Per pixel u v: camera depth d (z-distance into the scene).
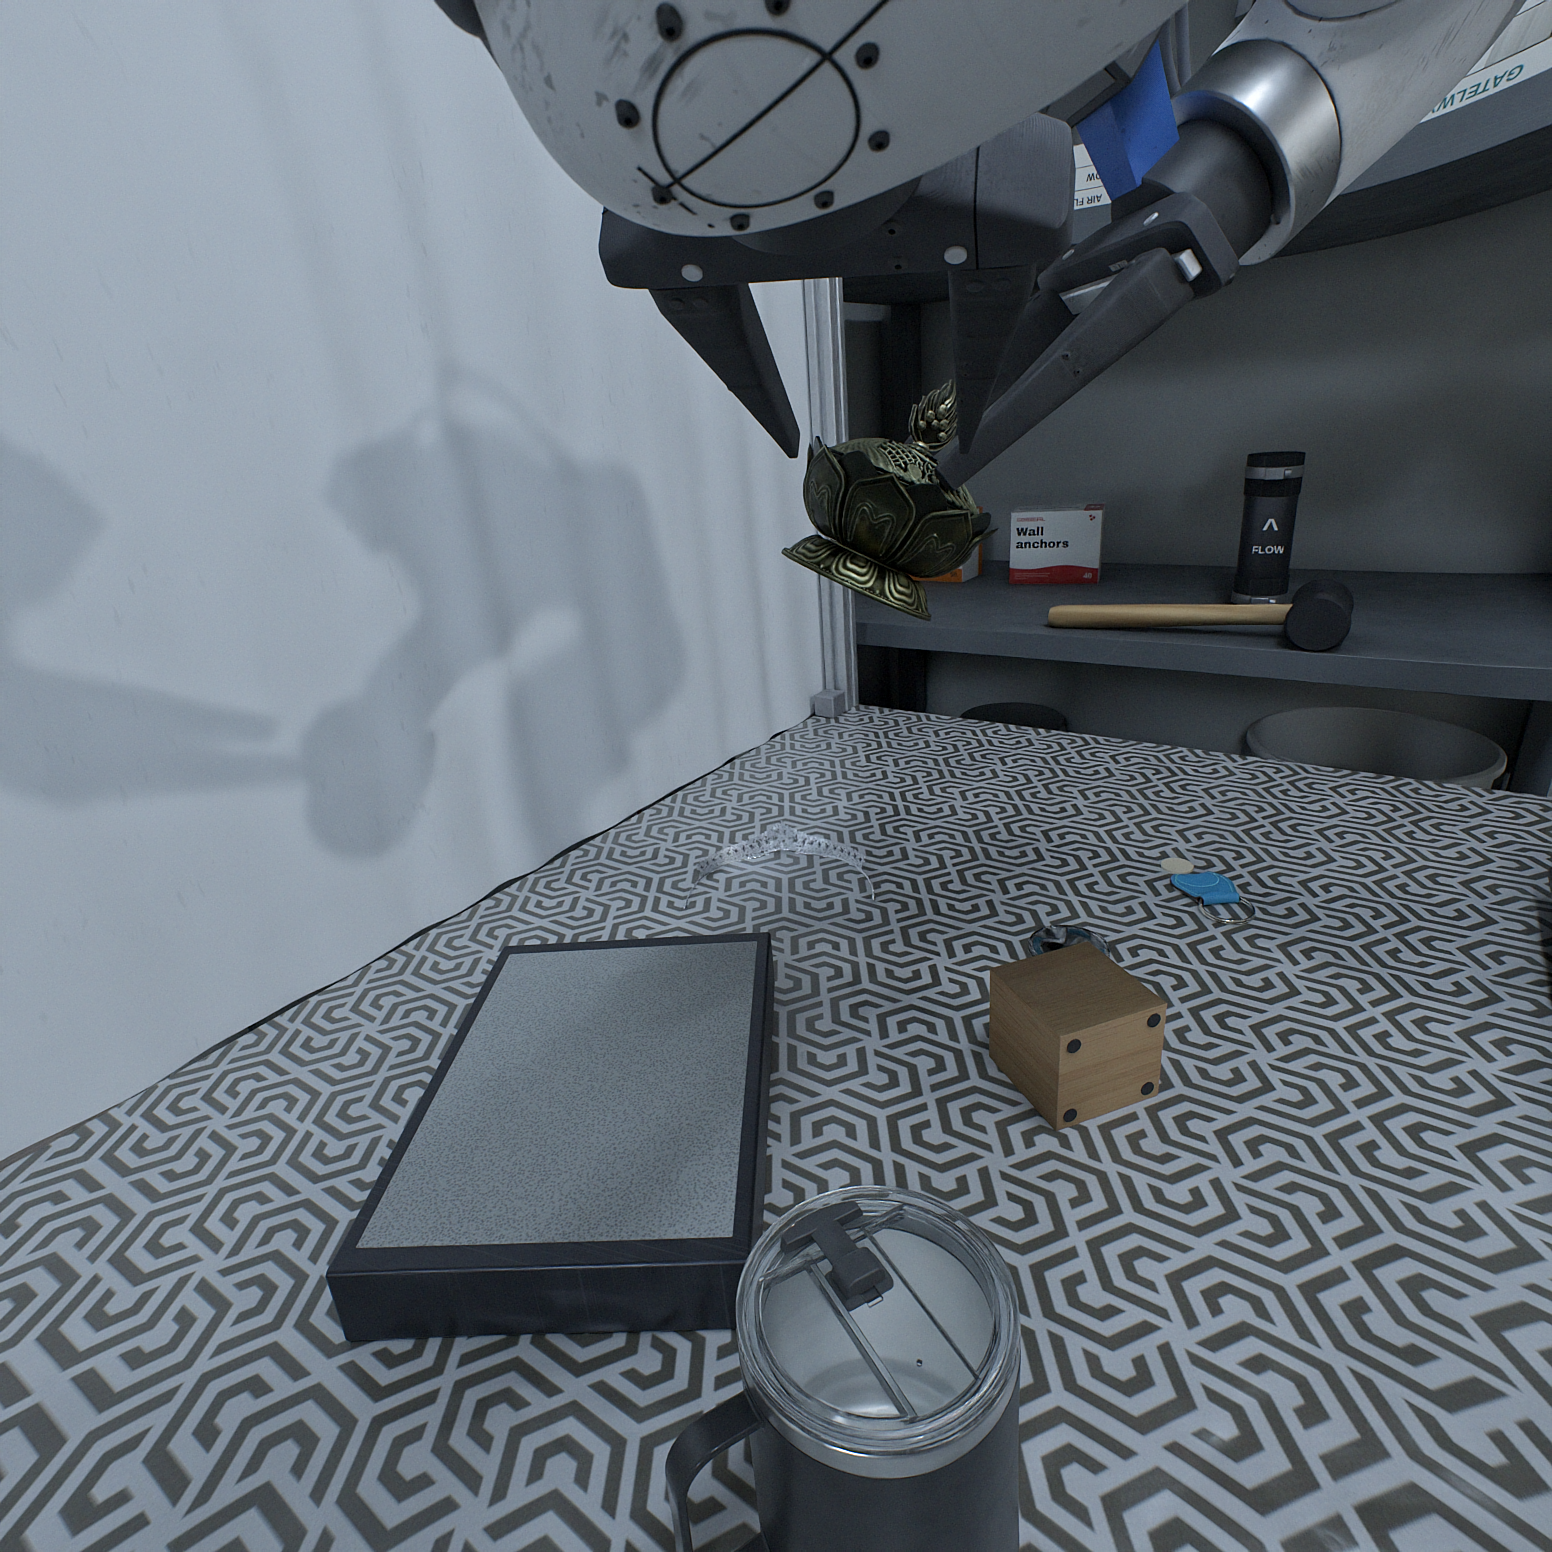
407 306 0.621
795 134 0.123
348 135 0.576
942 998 0.585
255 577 0.569
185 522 0.532
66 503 0.487
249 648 0.571
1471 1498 0.332
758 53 0.112
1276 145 0.360
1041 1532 0.316
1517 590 1.075
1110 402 1.354
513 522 0.724
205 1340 0.405
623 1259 0.376
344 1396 0.375
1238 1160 0.450
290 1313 0.411
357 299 0.596
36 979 0.509
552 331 0.726
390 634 0.647
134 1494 0.361
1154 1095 0.494
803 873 0.751
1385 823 0.761
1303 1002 0.557
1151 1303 0.385
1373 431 1.197
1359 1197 0.427
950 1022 0.563
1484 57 0.752
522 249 0.690
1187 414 1.306
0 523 0.471
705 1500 0.329
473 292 0.662
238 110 0.528
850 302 1.319
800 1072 0.531
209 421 0.535
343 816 0.642
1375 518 1.228
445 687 0.696
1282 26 0.360
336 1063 0.570
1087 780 0.884
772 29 0.110
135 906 0.544
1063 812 0.823
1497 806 0.775
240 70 0.529
